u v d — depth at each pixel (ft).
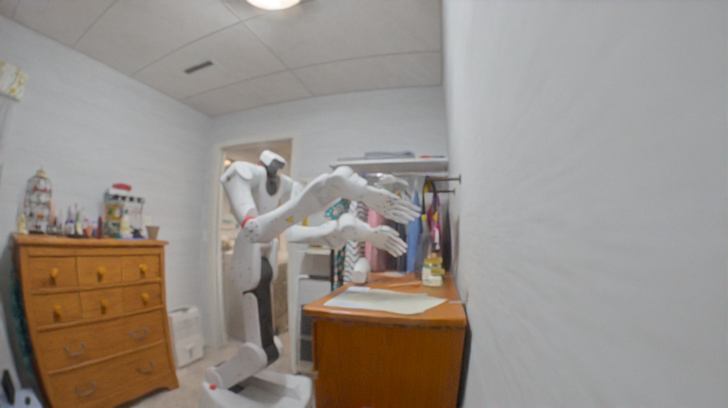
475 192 2.242
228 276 9.101
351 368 2.314
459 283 3.533
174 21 3.777
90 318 3.249
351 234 3.669
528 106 0.833
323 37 4.997
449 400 2.082
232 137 8.323
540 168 0.775
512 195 1.120
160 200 6.692
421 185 6.825
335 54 5.628
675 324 0.193
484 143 1.742
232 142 8.247
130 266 4.390
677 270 0.209
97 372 3.054
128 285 4.283
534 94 0.759
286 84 6.903
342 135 7.417
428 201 6.754
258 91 7.174
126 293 4.201
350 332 2.347
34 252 2.265
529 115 0.834
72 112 3.714
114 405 3.131
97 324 3.369
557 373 0.532
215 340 7.855
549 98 0.647
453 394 2.082
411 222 5.288
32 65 2.327
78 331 2.908
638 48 0.246
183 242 7.549
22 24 1.637
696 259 0.174
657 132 0.248
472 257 2.392
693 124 0.171
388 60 5.860
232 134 8.336
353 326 2.346
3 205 2.144
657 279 0.250
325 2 3.978
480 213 1.996
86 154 4.268
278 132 7.904
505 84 1.088
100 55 3.936
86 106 4.072
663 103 0.223
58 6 1.975
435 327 2.168
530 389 0.684
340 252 5.703
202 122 8.241
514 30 0.831
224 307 9.052
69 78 3.421
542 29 0.593
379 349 2.275
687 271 0.189
